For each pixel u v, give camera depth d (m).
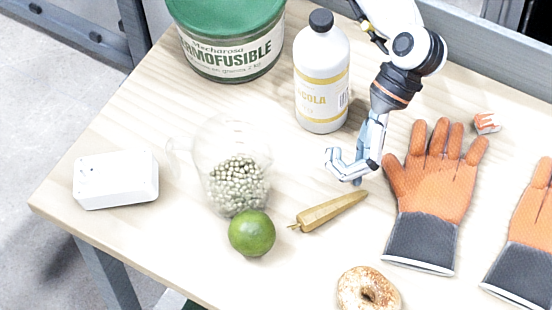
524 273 1.431
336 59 1.442
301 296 1.457
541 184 1.510
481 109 1.609
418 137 1.565
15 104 2.716
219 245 1.507
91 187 1.515
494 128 1.575
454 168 1.526
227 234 1.516
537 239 1.459
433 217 1.487
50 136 2.656
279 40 1.629
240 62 1.600
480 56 1.607
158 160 1.590
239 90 1.653
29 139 2.654
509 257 1.445
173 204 1.547
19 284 2.437
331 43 1.432
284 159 1.579
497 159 1.560
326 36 1.425
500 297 1.436
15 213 2.540
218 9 1.548
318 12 1.410
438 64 1.406
